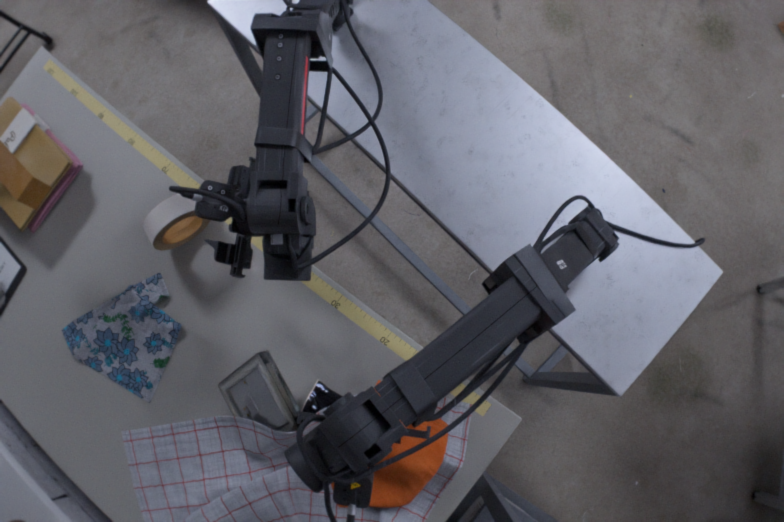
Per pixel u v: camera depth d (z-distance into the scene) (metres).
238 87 2.012
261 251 1.002
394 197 1.932
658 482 1.749
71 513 0.901
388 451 0.589
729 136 1.976
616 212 1.029
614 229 1.023
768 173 1.949
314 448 0.624
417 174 1.043
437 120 1.062
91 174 1.032
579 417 1.795
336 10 0.940
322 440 0.628
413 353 0.969
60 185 0.991
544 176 1.042
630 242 1.019
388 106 1.068
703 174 1.947
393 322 1.855
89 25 2.082
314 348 0.971
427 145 1.053
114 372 0.960
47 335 0.973
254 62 1.379
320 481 0.631
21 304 0.984
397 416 0.585
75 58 2.052
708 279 1.005
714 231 1.908
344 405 0.580
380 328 0.977
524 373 1.693
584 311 0.996
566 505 1.741
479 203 1.032
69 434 0.938
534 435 1.786
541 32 2.050
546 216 1.028
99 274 0.995
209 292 0.989
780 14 2.089
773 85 2.020
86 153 1.041
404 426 0.579
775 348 1.828
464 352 0.603
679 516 1.724
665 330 0.988
